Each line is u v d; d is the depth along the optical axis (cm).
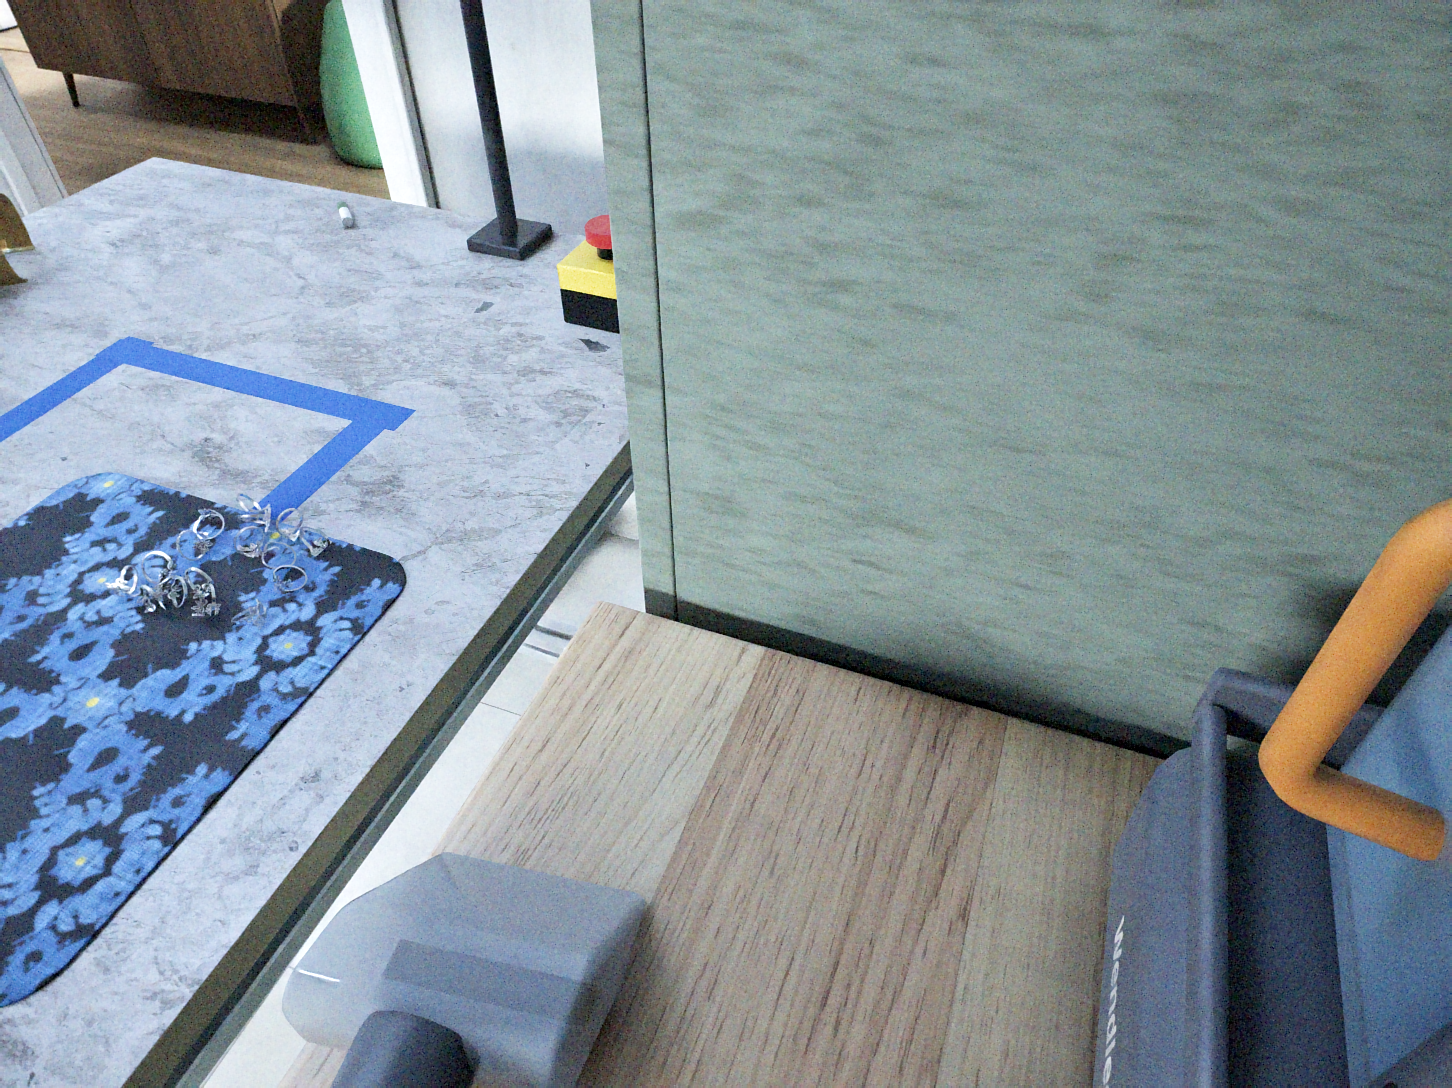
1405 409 28.4
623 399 73.0
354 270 88.5
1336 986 24.1
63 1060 38.7
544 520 62.8
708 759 39.1
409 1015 25.8
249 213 97.6
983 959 33.1
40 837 45.8
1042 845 36.3
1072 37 25.3
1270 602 34.4
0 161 185.9
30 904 43.4
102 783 48.0
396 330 80.6
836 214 30.9
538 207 142.7
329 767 48.9
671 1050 31.0
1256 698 28.2
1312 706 19.4
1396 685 34.8
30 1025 39.7
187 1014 40.6
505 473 66.4
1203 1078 21.3
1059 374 31.7
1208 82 24.9
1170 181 26.7
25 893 43.7
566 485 65.5
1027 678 41.3
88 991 40.7
